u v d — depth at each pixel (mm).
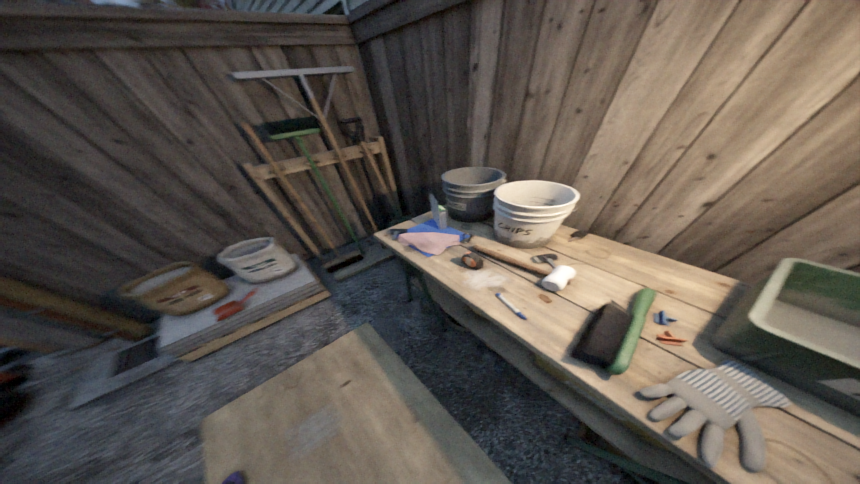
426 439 944
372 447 938
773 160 517
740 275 678
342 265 1866
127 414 1128
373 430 985
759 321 408
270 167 1302
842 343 480
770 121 490
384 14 1013
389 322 1440
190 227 1364
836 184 478
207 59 1020
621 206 799
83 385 1243
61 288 1205
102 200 1098
